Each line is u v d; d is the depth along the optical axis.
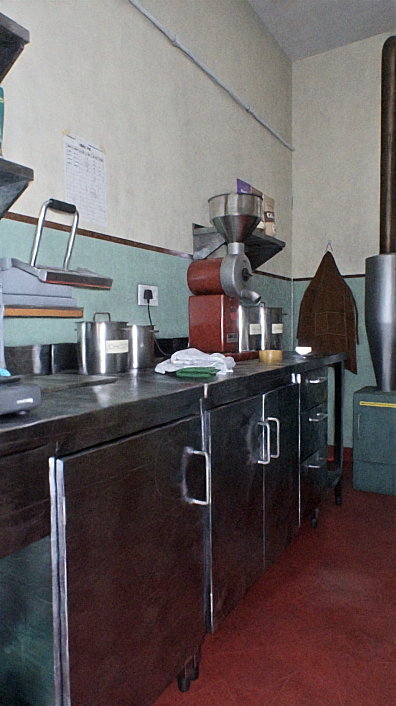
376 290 2.746
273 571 1.897
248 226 1.949
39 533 0.768
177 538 1.123
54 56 1.558
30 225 1.488
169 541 1.094
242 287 1.990
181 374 1.400
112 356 1.504
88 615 0.867
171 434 1.092
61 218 1.598
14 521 0.726
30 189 1.486
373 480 2.768
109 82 1.790
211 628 1.284
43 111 1.524
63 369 1.583
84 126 1.682
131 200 1.916
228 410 1.341
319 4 2.857
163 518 1.070
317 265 3.469
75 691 0.842
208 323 2.015
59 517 0.817
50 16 1.540
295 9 2.900
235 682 1.310
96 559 0.882
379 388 2.846
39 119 1.511
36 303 1.237
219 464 1.300
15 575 0.869
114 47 1.810
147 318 2.025
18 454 0.730
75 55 1.638
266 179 3.116
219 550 1.310
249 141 2.876
